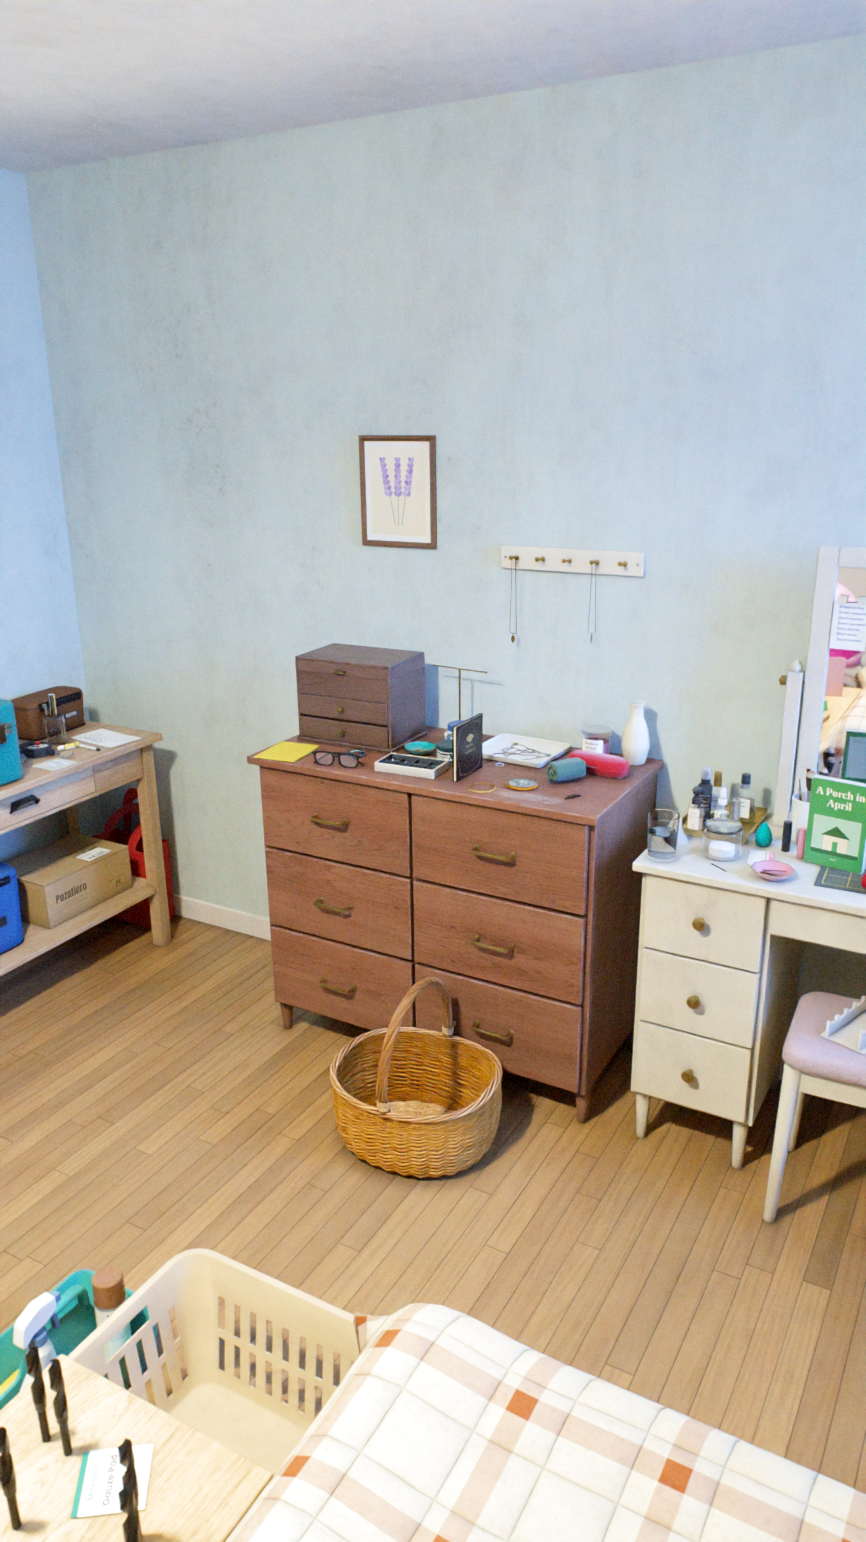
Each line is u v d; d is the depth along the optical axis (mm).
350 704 2929
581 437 2710
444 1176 2590
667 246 2482
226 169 2988
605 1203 2494
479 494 2891
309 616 3284
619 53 2284
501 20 2078
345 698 2935
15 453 3458
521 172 2597
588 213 2548
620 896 2728
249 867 3714
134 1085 2958
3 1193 2555
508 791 2615
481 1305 2216
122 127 2817
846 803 2340
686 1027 2520
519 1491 1214
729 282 2440
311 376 3042
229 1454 1403
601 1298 2229
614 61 2336
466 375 2813
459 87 2509
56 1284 2286
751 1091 2503
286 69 2358
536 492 2810
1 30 2092
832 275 2335
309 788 2853
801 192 2319
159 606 3575
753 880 2347
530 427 2768
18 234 3349
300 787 2868
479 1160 2611
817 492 2474
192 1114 2832
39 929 3372
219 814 3712
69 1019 3284
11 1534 1306
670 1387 2025
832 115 2251
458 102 2623
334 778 2783
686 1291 2243
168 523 3454
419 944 2820
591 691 2894
